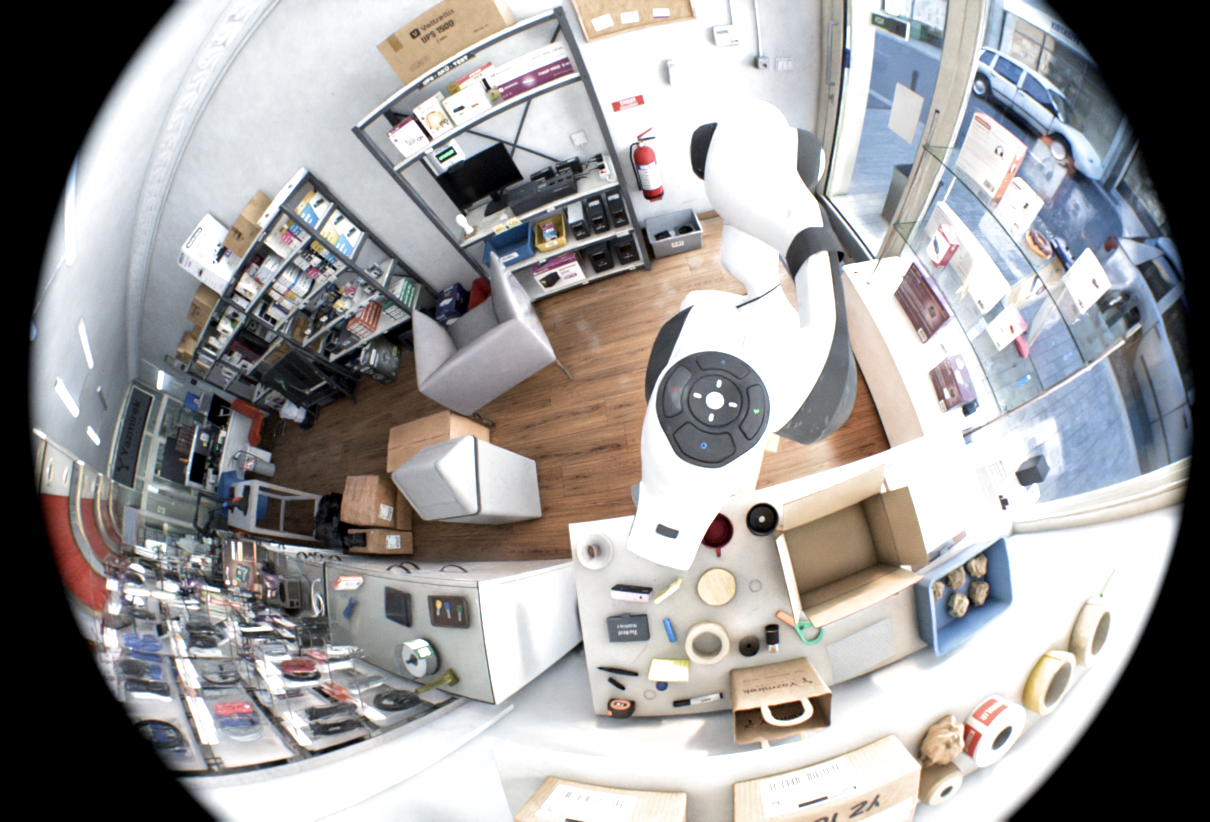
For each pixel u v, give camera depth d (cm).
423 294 268.7
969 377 89.4
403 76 87.1
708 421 17.6
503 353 163.0
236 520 172.8
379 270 207.8
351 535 176.3
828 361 22.0
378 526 186.1
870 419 150.3
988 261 63.2
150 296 113.7
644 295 225.5
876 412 150.4
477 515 137.4
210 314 150.3
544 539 179.7
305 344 228.5
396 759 32.8
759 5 87.5
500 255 223.3
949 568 45.0
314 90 87.0
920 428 107.2
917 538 45.9
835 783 13.4
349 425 277.5
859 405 155.2
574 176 169.0
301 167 125.5
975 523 52.4
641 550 27.9
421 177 168.9
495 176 169.6
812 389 22.1
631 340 214.2
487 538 189.6
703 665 64.8
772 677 52.6
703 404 18.1
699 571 75.5
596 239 200.7
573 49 92.9
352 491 192.2
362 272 182.3
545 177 177.4
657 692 64.4
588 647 74.4
